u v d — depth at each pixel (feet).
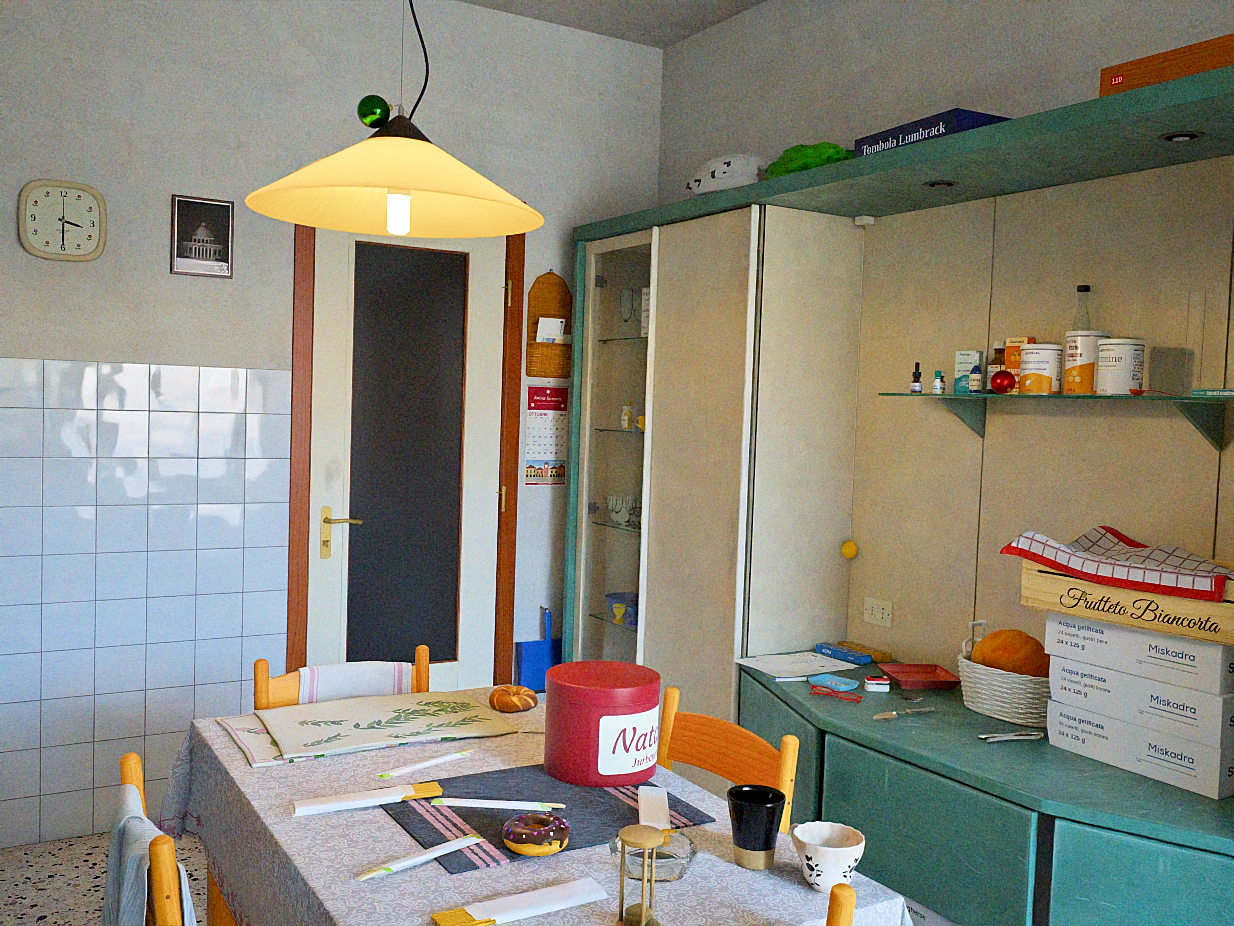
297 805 5.637
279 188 6.007
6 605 10.985
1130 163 8.393
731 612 10.891
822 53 11.868
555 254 13.908
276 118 12.054
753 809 5.070
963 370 9.719
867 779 8.287
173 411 11.676
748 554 10.728
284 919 5.155
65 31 10.958
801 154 9.910
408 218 6.725
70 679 11.320
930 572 10.453
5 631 10.990
